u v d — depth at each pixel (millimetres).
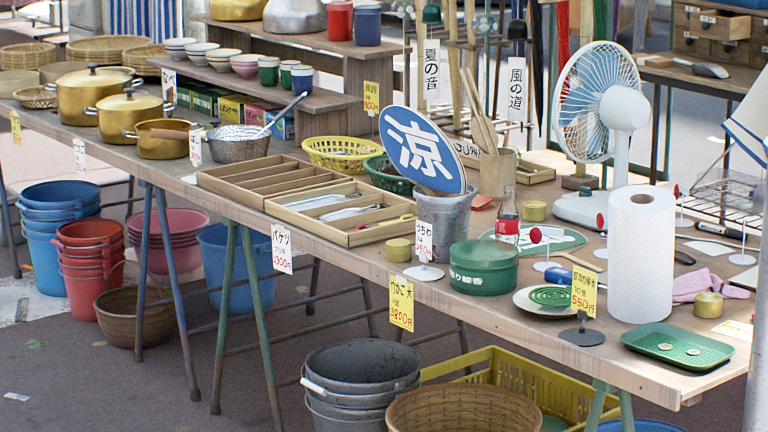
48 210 4355
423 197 2744
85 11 8444
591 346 2360
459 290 2622
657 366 2270
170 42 4333
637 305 2442
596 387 2376
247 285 4309
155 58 4328
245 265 4279
